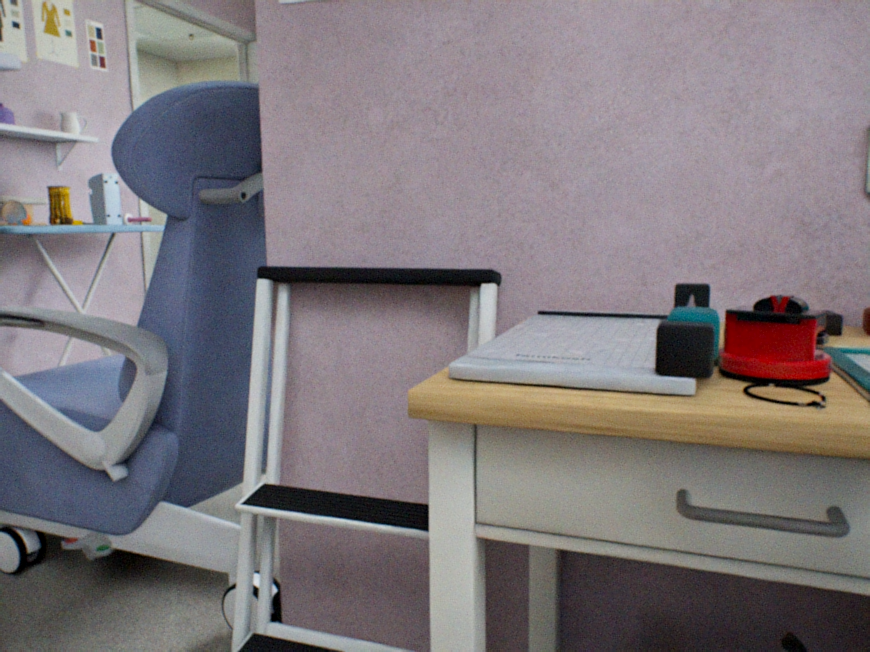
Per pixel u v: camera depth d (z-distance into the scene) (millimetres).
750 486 516
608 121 979
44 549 1826
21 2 2907
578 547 568
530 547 1021
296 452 1222
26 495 1724
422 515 1010
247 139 1573
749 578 998
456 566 601
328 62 1105
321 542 1229
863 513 493
